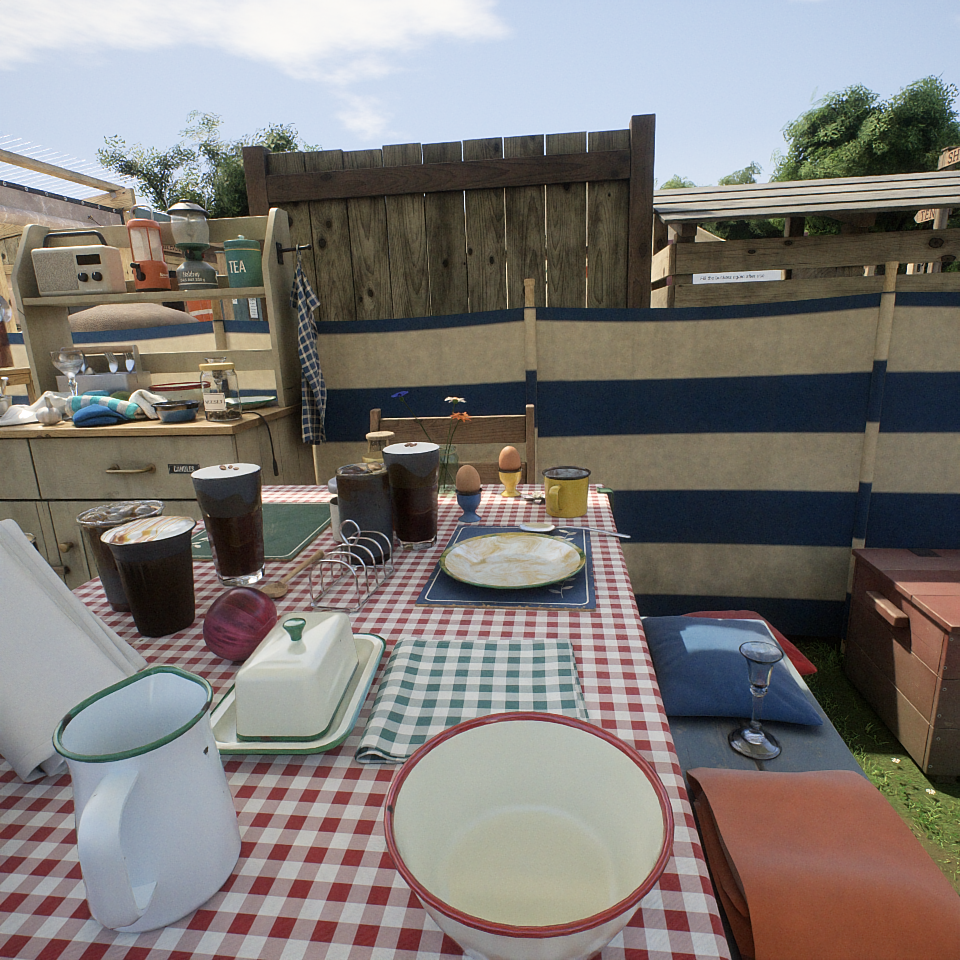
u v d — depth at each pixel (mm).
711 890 368
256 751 479
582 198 1872
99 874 299
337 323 1893
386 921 354
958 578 1517
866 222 1745
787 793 744
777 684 985
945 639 1333
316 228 1991
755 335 1803
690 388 1865
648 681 578
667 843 321
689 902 359
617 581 801
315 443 1902
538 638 665
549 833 408
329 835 416
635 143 1799
